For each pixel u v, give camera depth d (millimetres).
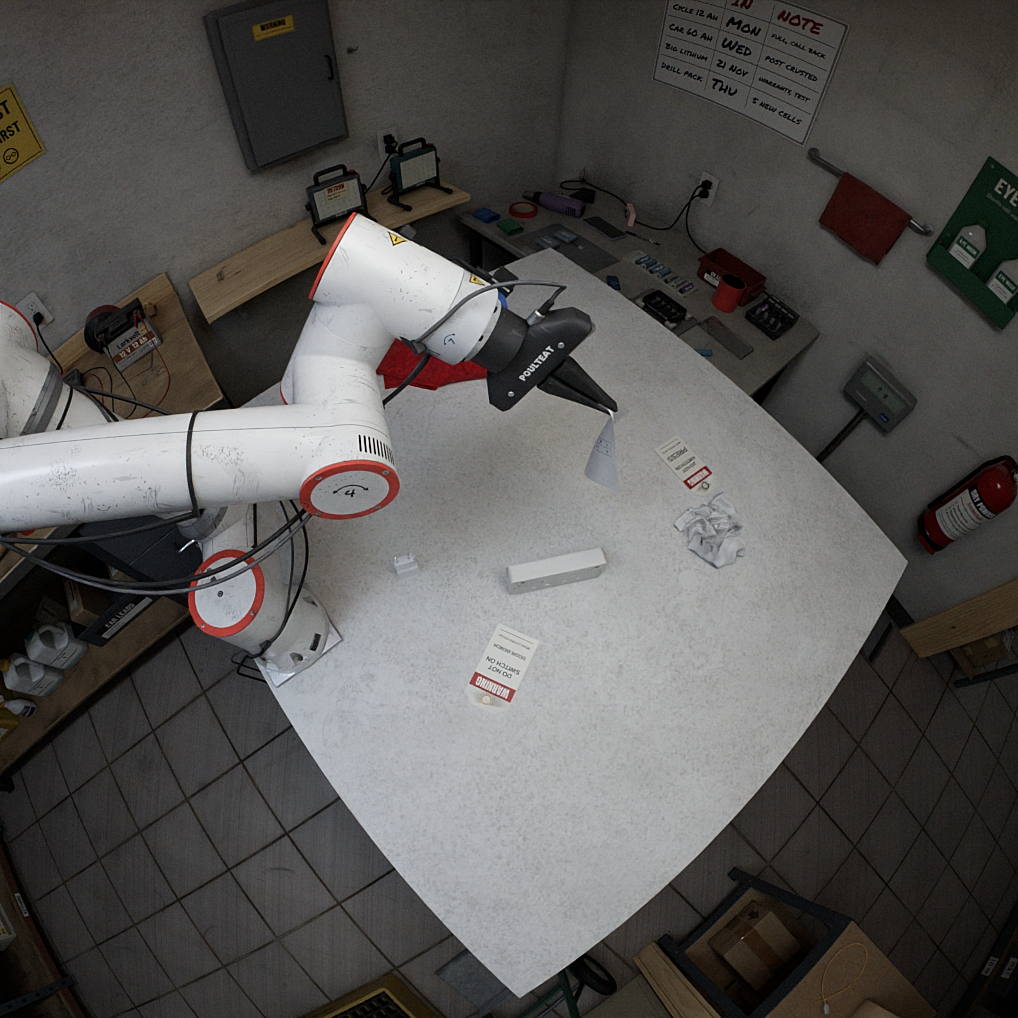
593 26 1085
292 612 619
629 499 850
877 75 611
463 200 1329
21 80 385
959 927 966
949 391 1005
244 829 1269
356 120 1095
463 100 1238
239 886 1171
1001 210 579
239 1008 932
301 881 1208
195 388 945
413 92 1116
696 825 605
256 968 1028
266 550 592
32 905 932
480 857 587
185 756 1361
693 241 1424
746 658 724
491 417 921
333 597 757
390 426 908
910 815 1260
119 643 1351
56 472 238
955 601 1304
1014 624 1060
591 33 1114
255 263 1164
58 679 1230
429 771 643
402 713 680
